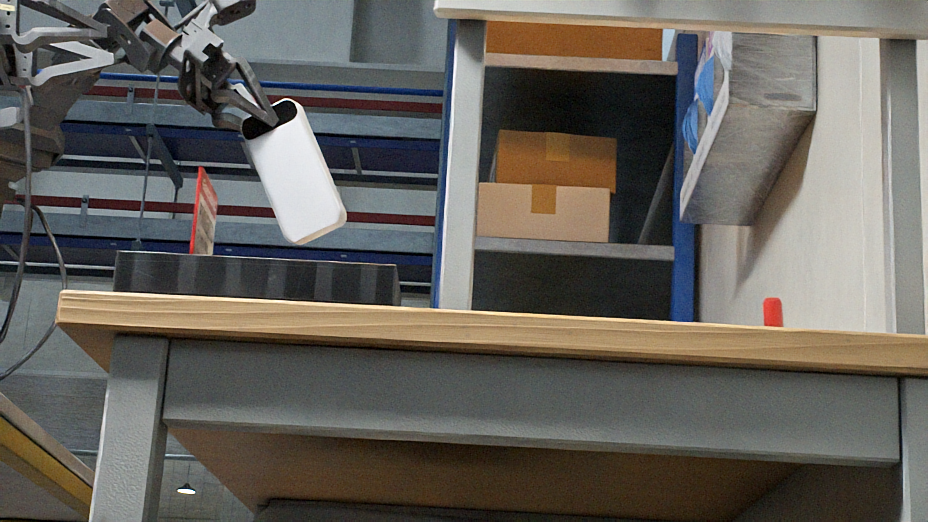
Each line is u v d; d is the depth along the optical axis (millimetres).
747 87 1903
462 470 1636
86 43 1703
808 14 1208
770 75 1908
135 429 1093
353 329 1104
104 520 1075
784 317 2041
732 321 2481
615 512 1879
